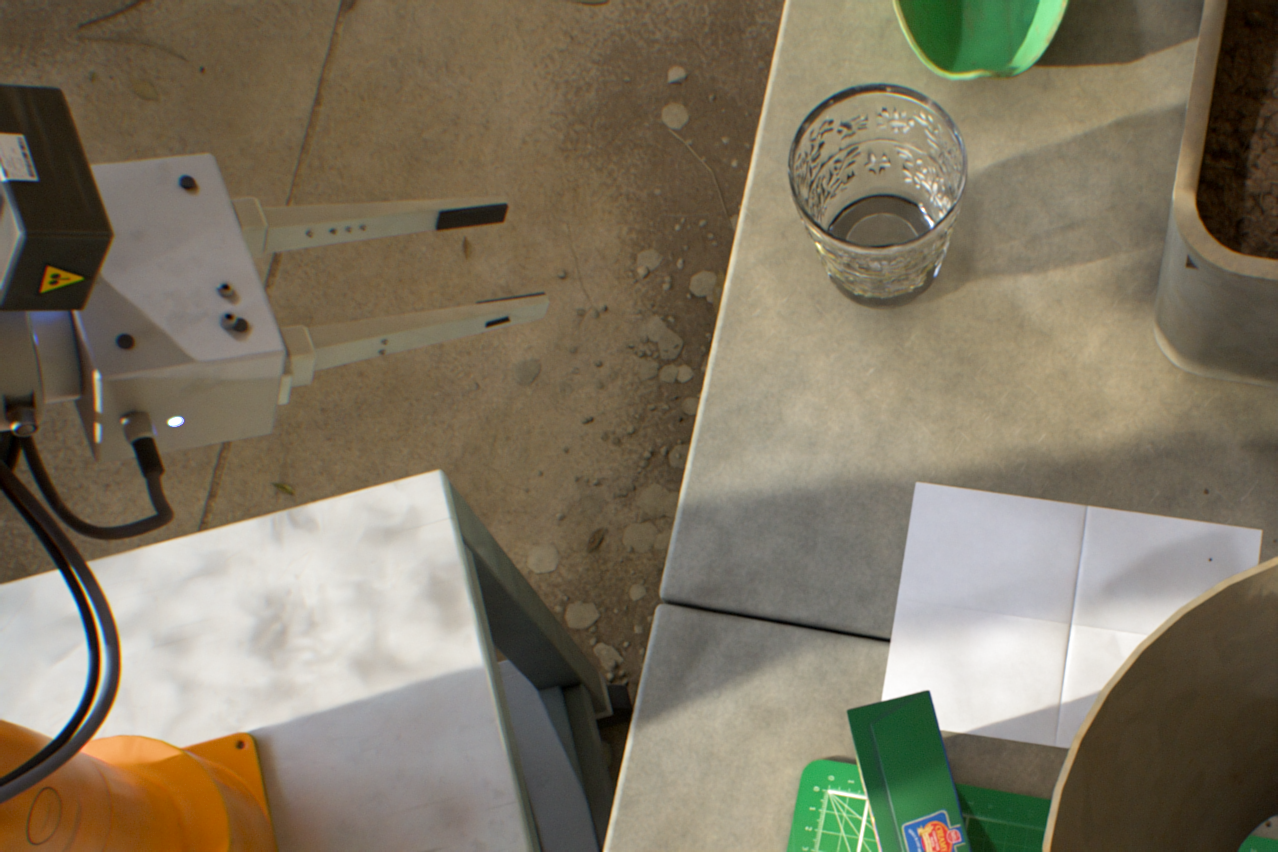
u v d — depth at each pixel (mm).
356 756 1104
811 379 980
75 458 1825
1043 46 985
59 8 1931
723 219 1869
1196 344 936
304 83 1908
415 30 1920
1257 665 571
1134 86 1013
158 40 1921
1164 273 932
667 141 1889
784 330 986
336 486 1815
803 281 992
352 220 814
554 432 1823
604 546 1797
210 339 738
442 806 1096
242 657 1118
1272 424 970
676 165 1883
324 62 1913
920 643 948
